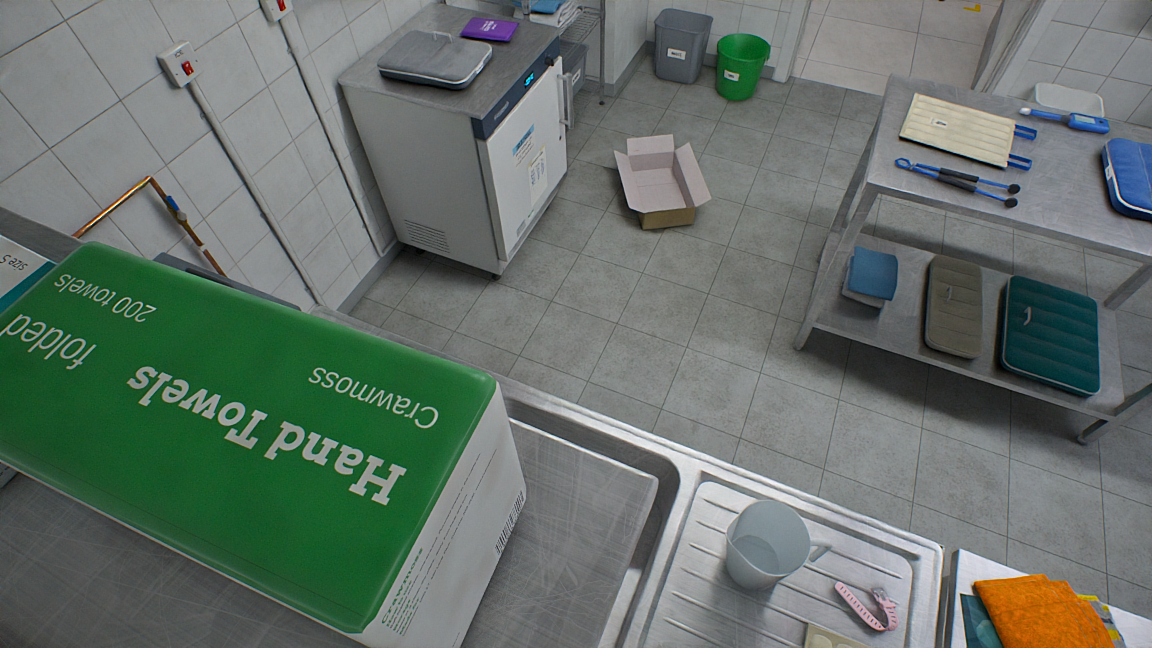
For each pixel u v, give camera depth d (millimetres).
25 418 231
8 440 226
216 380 241
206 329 256
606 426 1205
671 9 3379
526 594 314
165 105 1530
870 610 995
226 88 1675
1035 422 2155
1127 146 1648
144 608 313
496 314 2512
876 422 2173
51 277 276
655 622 993
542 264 2674
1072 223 1542
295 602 192
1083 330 2093
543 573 320
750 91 3350
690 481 1132
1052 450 2088
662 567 1040
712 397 2252
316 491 211
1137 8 2547
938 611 984
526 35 2151
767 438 2147
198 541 203
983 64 3277
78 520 342
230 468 217
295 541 201
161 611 312
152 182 1529
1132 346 2340
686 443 2143
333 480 214
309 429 226
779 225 2786
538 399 1246
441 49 2015
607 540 330
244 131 1776
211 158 1703
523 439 368
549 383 2305
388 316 2519
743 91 3330
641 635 977
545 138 2374
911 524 1949
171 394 237
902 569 1032
